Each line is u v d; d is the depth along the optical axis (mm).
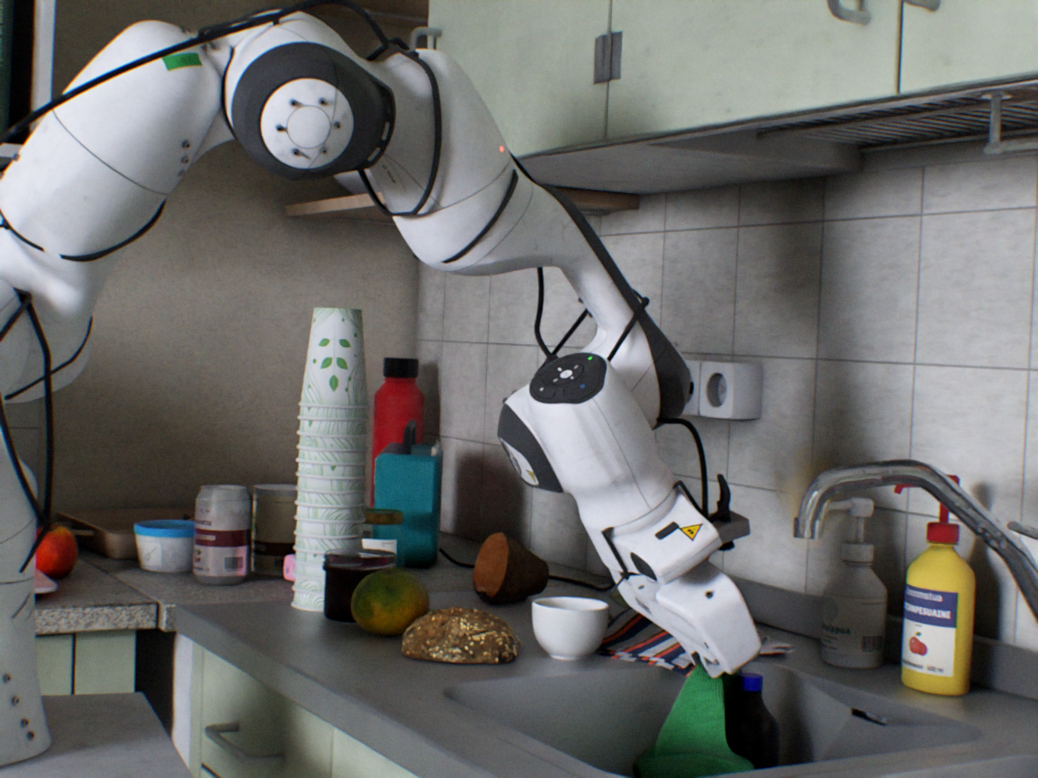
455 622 1502
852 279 1657
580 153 1594
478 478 2373
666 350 1393
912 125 1491
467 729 1234
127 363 2334
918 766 1171
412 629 1529
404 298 2555
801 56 1252
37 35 1875
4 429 1172
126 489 2343
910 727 1371
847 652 1528
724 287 1851
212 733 1561
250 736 1572
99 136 1159
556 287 2185
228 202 2400
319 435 1718
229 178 2399
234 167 2402
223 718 1644
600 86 1512
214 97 1186
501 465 2311
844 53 1207
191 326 2380
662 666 1506
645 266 1995
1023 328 1450
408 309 2559
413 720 1255
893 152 1604
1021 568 1283
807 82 1245
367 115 1156
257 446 2442
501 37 1687
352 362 1730
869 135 1575
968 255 1512
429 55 1233
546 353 1412
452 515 2444
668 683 1508
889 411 1604
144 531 1944
